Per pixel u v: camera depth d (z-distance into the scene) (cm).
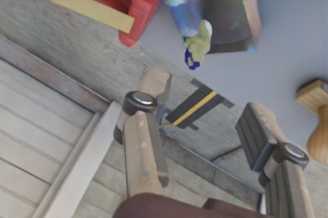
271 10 26.9
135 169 7.8
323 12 25.4
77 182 161.4
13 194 170.0
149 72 13.2
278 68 31.4
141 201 5.1
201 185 197.1
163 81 12.7
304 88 31.2
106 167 174.4
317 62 29.3
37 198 173.9
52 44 168.1
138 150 8.3
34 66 192.0
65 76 188.5
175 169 193.5
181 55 34.8
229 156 193.0
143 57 150.5
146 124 9.2
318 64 29.4
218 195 199.6
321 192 187.7
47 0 143.5
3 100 187.0
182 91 160.1
